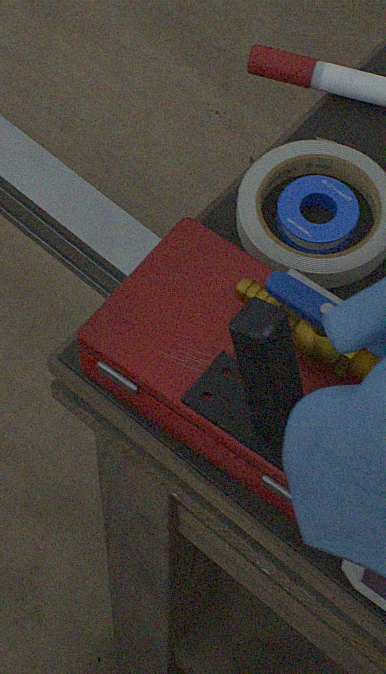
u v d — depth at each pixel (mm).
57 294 1986
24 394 1908
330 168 954
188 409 821
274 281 807
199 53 2203
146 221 2048
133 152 2108
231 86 2172
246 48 2209
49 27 2224
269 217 945
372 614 816
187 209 2059
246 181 935
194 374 832
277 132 2130
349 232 923
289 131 985
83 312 1972
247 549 871
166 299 856
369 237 915
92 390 884
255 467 815
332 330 647
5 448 1869
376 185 936
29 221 1083
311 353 814
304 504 730
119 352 838
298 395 780
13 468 1855
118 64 2190
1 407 1898
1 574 1784
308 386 829
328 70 982
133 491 1015
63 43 2208
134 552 1122
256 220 921
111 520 1105
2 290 1987
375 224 920
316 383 830
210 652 1280
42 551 1800
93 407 896
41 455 1865
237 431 809
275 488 808
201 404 818
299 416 682
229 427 811
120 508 1066
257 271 867
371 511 696
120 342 841
